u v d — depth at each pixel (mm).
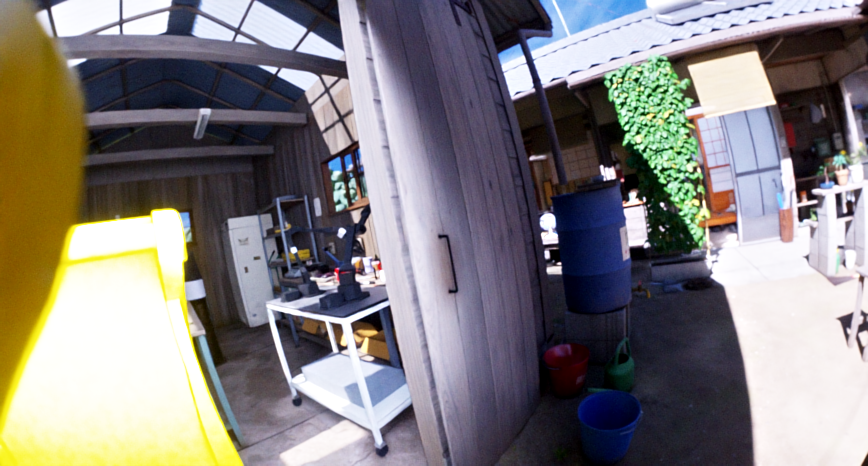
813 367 453
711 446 577
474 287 1025
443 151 1007
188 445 558
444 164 1000
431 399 910
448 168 1013
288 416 1641
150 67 2500
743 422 562
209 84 3231
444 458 901
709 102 1926
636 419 757
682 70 2617
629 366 1188
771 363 713
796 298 959
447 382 861
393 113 861
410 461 1147
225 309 4283
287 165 3856
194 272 3956
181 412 578
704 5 2389
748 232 2277
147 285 593
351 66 974
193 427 589
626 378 1168
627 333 1648
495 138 1314
